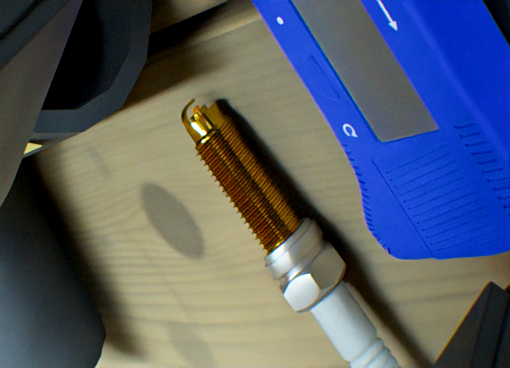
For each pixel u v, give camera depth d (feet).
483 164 0.663
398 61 0.663
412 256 0.753
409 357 0.995
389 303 0.971
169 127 1.048
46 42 0.485
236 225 1.064
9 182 0.546
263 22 0.880
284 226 0.954
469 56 0.647
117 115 1.097
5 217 1.219
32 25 0.466
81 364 1.292
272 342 1.138
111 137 1.128
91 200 1.229
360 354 0.957
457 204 0.698
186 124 0.964
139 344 1.348
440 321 0.938
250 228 0.965
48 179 1.270
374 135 0.714
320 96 0.726
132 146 1.110
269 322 1.121
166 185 1.108
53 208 1.302
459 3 0.646
